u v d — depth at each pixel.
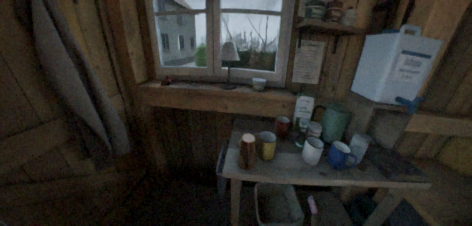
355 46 0.734
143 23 0.806
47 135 0.459
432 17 0.473
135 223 0.942
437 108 0.802
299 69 0.827
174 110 1.052
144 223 0.954
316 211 0.844
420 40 0.407
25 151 0.397
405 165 0.473
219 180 0.706
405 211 1.066
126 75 0.815
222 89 0.780
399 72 0.460
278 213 0.869
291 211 0.874
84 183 0.609
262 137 0.585
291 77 0.860
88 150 0.508
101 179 0.704
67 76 0.422
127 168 0.919
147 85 0.817
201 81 0.933
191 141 1.145
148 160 1.113
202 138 1.119
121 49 0.748
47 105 0.464
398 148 0.968
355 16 0.569
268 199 0.961
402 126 0.539
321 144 0.521
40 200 0.438
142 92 0.858
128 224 0.923
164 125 1.113
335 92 0.861
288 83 0.877
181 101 0.854
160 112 1.066
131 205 0.954
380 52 0.494
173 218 1.022
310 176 0.473
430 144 0.920
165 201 1.137
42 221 0.450
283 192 0.978
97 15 0.633
